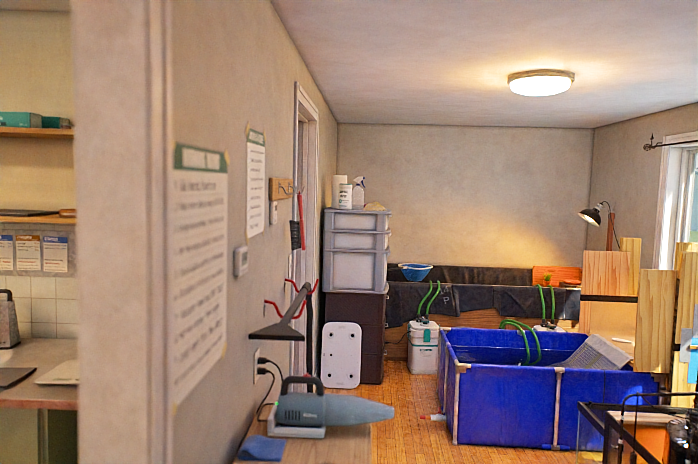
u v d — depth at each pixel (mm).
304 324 3773
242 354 1716
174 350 1103
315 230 3763
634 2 1910
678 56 2656
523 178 5853
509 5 1962
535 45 2499
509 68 2989
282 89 2306
